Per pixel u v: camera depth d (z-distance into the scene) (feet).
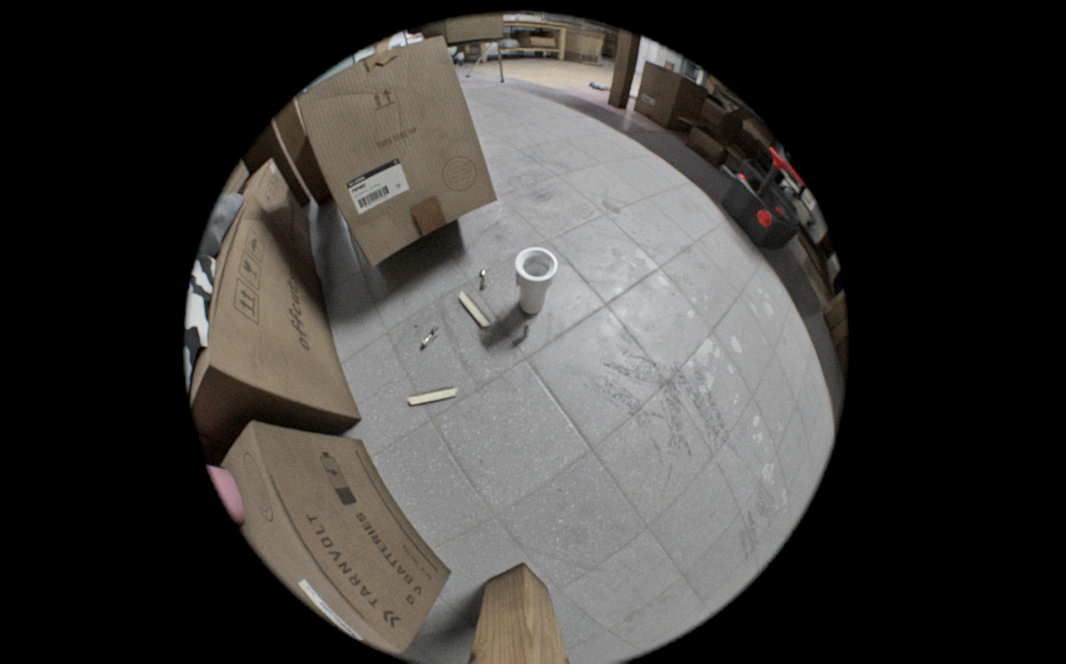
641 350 1.600
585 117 2.904
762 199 1.711
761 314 1.734
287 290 1.143
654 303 1.723
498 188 2.121
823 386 1.444
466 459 1.373
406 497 1.279
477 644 0.457
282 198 1.371
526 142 2.472
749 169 2.146
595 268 1.811
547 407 1.479
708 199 2.284
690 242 1.967
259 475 0.487
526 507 1.281
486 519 1.253
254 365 0.637
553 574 1.121
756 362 1.569
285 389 0.801
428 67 0.743
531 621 0.562
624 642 0.792
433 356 1.577
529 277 1.285
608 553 1.160
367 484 1.119
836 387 1.408
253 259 0.792
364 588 0.506
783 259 2.078
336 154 0.853
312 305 1.460
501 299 1.713
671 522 1.204
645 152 2.559
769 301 1.795
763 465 1.263
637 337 1.630
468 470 1.351
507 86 3.619
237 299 0.609
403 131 0.980
